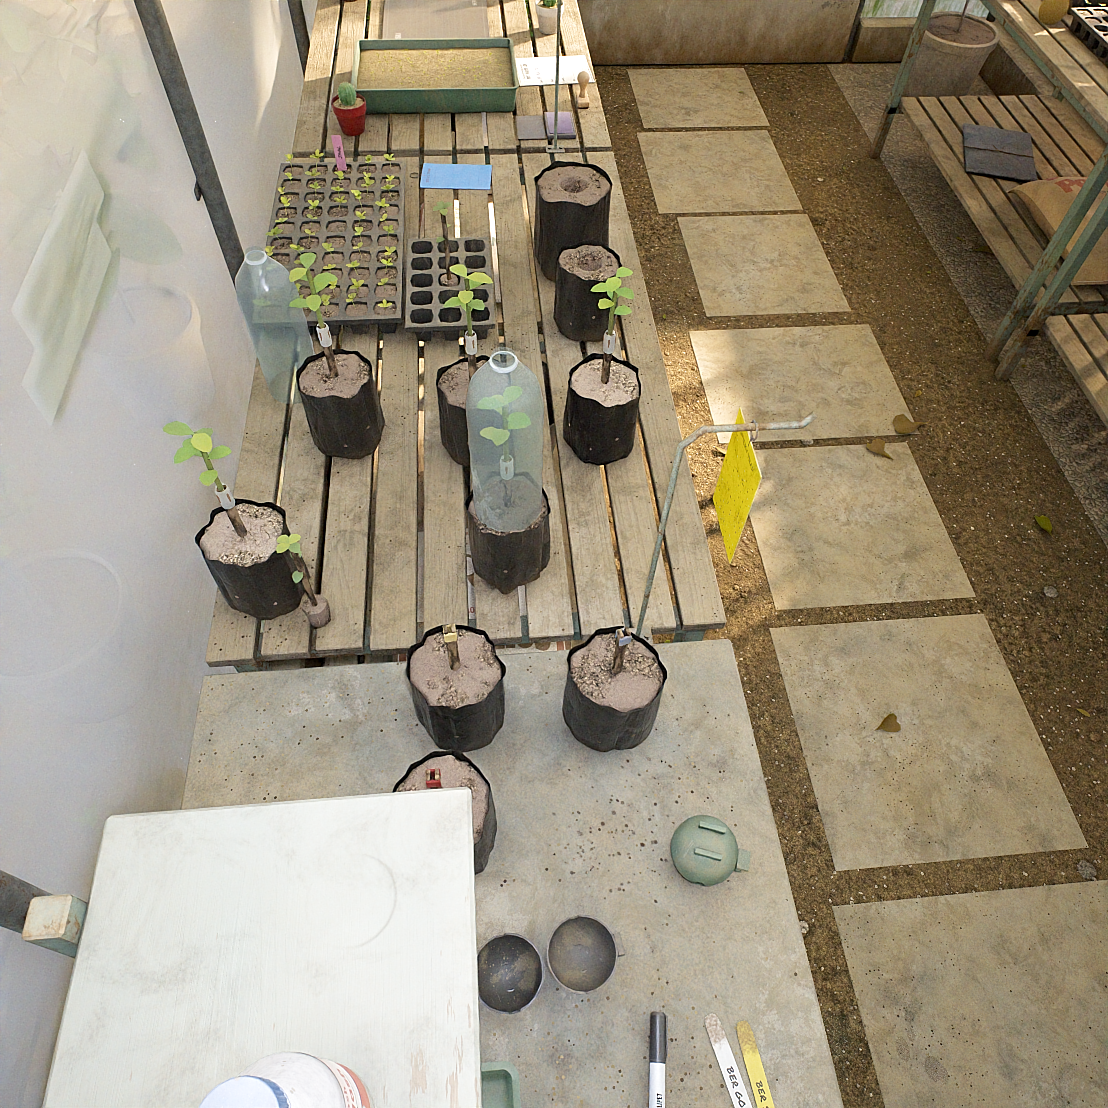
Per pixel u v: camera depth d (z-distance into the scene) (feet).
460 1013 1.633
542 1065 2.947
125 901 1.732
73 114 3.502
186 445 3.172
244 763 3.548
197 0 5.250
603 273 4.825
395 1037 1.606
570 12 7.873
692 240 10.087
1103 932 5.650
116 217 3.851
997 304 9.565
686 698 3.790
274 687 3.756
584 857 3.367
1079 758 6.378
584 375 4.319
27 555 2.965
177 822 1.829
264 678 3.780
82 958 1.668
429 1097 1.552
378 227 5.559
